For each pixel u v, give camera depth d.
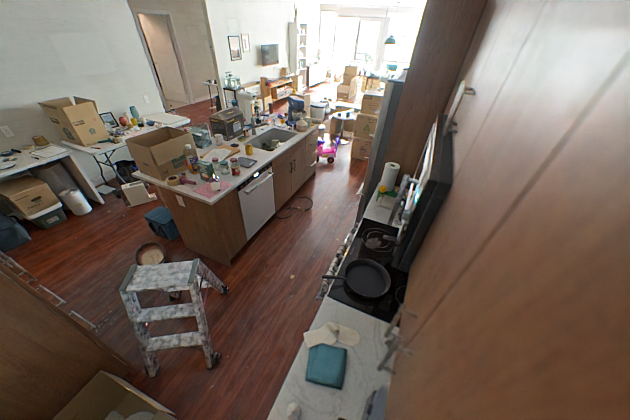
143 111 3.833
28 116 2.729
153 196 3.334
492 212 0.345
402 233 0.905
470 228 0.411
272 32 6.884
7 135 2.628
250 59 6.418
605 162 0.179
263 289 2.330
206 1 4.813
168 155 2.043
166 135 2.303
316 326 1.161
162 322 2.039
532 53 0.398
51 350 1.184
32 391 1.164
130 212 3.132
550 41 0.344
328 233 2.987
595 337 0.143
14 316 1.015
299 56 8.077
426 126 1.816
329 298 1.281
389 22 8.268
